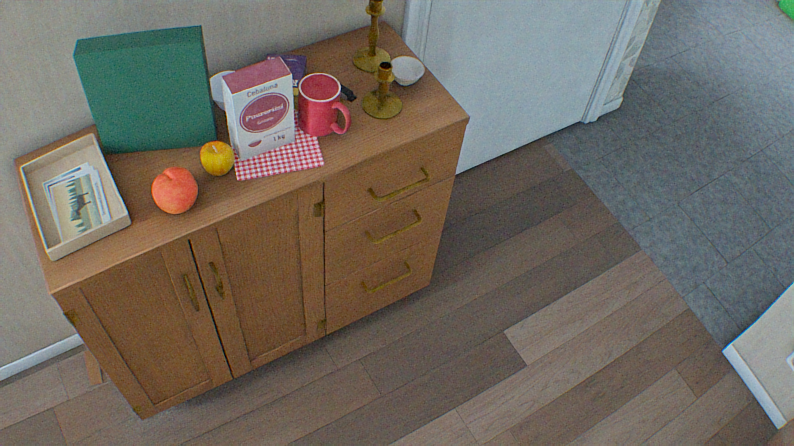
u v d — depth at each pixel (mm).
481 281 2133
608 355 2012
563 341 2031
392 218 1586
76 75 1229
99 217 1207
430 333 2018
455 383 1932
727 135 2617
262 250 1408
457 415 1876
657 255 2241
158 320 1392
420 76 1427
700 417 1903
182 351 1544
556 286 2142
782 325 1758
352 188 1402
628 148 2514
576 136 2524
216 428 1797
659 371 1989
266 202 1274
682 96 2722
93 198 1230
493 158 2426
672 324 2088
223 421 1811
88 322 1250
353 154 1344
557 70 2188
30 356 1792
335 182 1354
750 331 1895
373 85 1459
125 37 1110
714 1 3202
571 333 2049
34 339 1758
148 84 1170
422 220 1674
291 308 1671
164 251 1221
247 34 1403
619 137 2542
